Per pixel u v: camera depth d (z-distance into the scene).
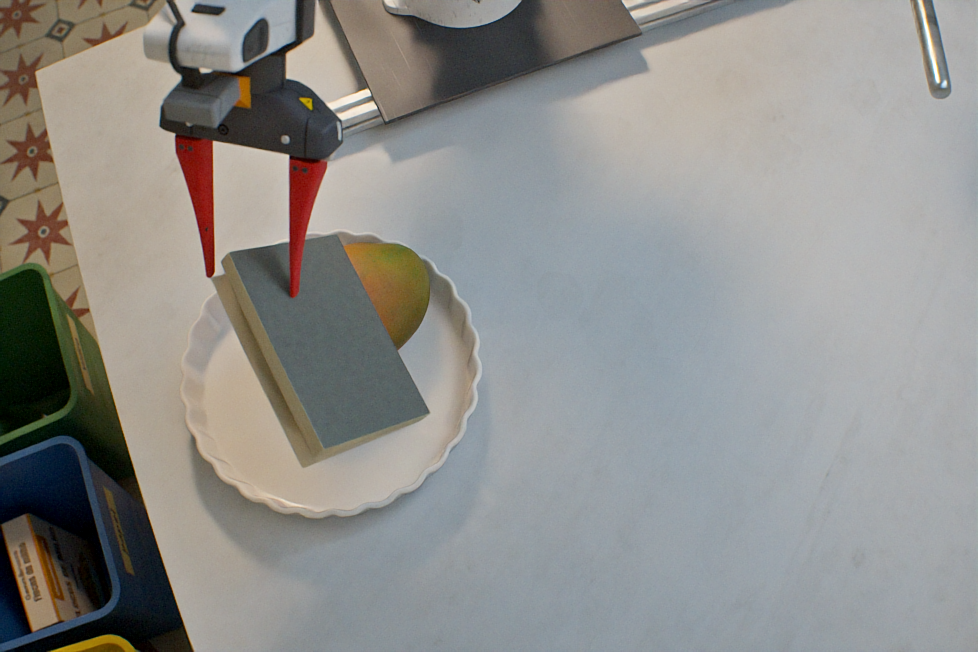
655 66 1.058
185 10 0.565
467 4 1.011
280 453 0.893
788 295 0.952
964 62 1.061
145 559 1.389
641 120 1.031
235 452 0.894
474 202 0.996
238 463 0.890
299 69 1.064
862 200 0.992
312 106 0.647
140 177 1.017
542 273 0.965
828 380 0.919
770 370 0.924
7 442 1.277
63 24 2.003
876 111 1.034
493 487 0.887
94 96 1.060
